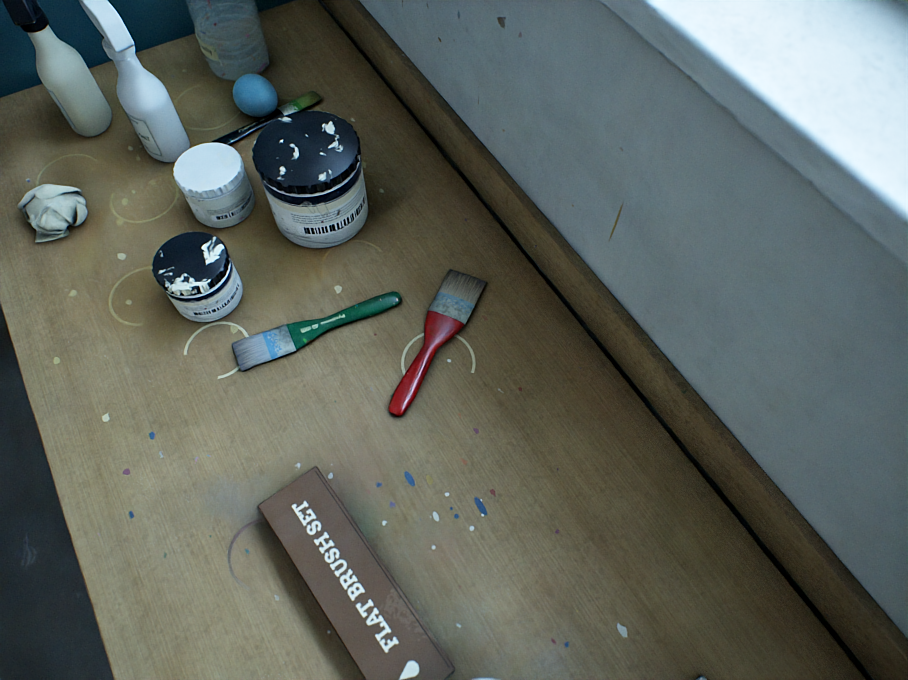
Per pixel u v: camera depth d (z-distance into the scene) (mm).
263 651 599
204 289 721
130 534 649
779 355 534
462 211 868
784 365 534
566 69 611
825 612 614
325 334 769
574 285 762
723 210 515
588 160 648
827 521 576
